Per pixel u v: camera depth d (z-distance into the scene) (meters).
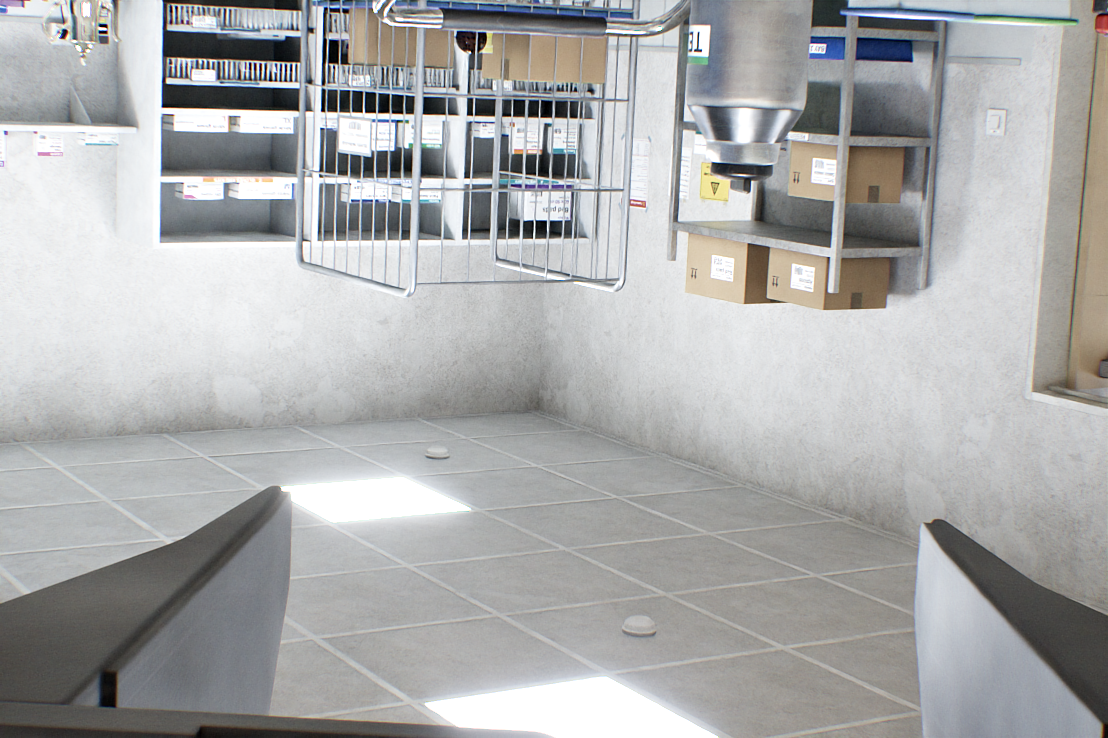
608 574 6.340
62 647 0.163
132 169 7.796
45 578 5.999
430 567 6.329
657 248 8.293
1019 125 6.452
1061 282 6.446
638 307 8.436
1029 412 6.466
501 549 6.599
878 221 7.073
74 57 7.813
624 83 8.456
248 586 0.204
